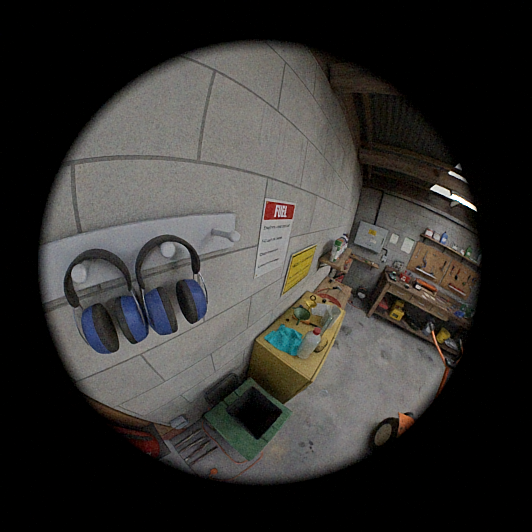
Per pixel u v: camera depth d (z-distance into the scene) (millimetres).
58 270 90
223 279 425
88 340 110
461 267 1171
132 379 256
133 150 137
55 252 82
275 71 203
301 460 517
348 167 1054
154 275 255
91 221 130
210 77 138
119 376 219
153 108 119
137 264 164
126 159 136
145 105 107
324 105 426
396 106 549
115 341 156
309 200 658
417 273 1924
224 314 496
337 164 799
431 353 1305
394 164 1042
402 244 2080
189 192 248
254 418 620
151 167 173
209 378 609
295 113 340
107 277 164
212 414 533
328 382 1265
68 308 116
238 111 225
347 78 299
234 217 339
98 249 135
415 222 1791
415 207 1716
